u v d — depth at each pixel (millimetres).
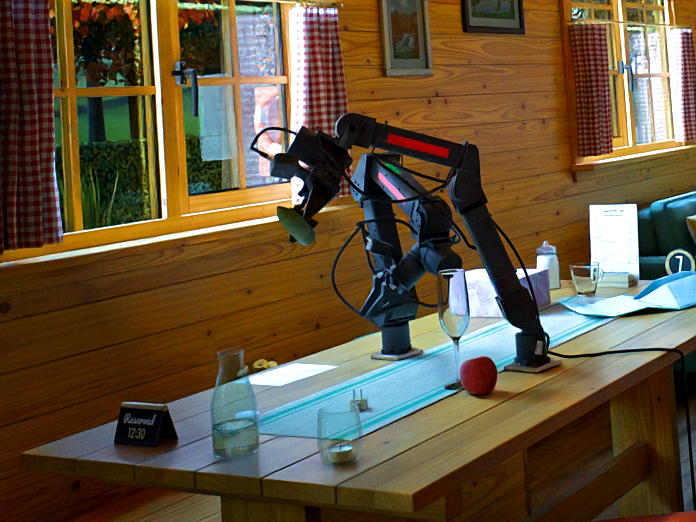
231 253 3248
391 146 2332
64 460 1967
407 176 2564
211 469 1834
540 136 4837
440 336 2794
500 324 2884
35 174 2604
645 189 5698
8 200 2536
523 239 4639
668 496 3193
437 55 4230
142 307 2962
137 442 2008
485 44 4526
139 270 2964
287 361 3403
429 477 1711
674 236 5126
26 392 2653
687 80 6028
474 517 3248
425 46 4148
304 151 2294
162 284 3025
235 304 3244
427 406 2131
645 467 3197
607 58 5208
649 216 5152
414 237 2456
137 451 1971
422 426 1996
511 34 4707
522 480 3485
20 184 2607
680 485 3204
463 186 2339
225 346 3196
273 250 3395
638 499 3234
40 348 2695
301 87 3434
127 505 2675
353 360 2589
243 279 3279
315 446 1921
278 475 1777
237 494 1967
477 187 2345
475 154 2349
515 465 3458
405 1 4074
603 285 3349
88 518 2603
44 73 2657
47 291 2725
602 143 5078
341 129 2310
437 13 4255
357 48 3827
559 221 4911
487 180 4447
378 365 2517
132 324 2929
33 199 2603
